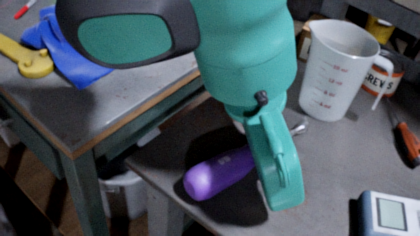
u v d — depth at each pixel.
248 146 0.450
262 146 0.336
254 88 0.314
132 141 0.738
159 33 0.259
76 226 1.061
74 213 1.091
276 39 0.289
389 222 0.393
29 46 0.690
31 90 0.603
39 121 0.559
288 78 0.327
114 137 0.616
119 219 1.089
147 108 0.643
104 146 0.606
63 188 1.147
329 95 0.504
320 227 0.414
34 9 0.791
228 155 0.426
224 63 0.296
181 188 0.432
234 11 0.254
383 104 0.589
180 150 0.472
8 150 1.220
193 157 0.466
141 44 0.266
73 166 0.560
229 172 0.414
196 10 0.259
